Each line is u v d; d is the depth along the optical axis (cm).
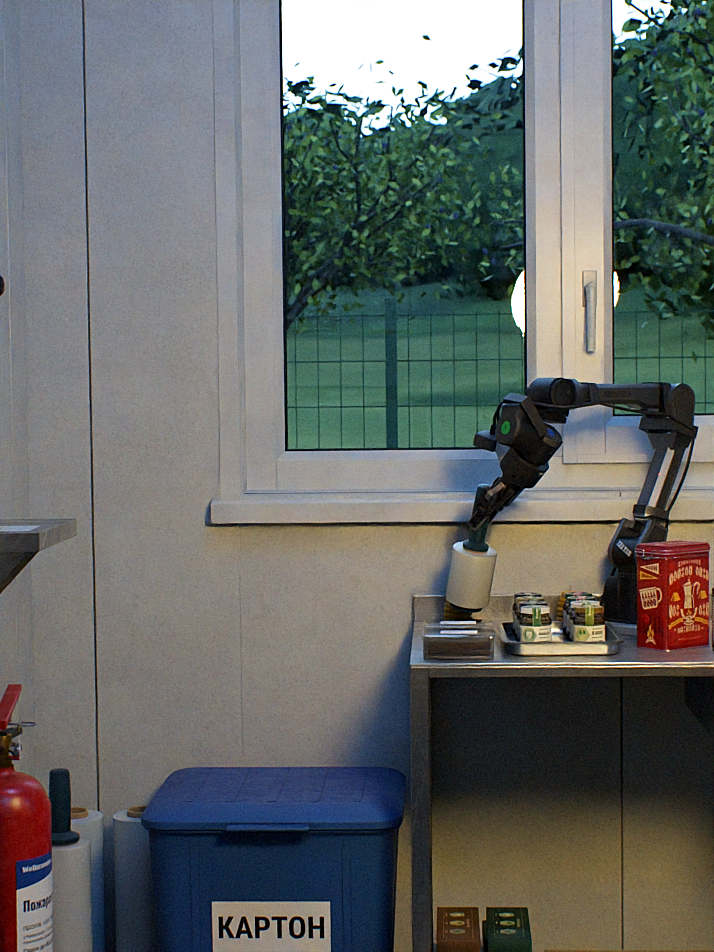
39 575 356.0
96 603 355.8
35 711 357.4
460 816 354.8
